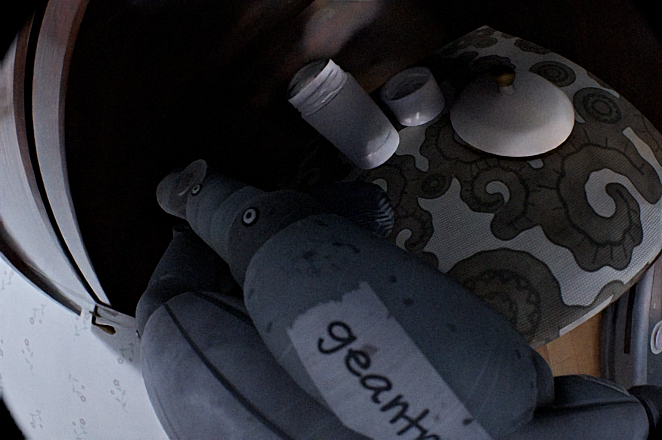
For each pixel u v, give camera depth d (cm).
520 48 10.5
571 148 6.9
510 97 8.7
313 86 11.7
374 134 15.1
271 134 42.0
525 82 8.1
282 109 41.7
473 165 11.6
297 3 14.1
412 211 13.6
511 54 11.2
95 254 5.0
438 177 13.1
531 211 8.3
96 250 5.1
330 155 23.5
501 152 9.5
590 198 5.7
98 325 15.7
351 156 17.1
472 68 14.0
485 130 9.9
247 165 32.5
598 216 5.2
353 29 28.5
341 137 15.0
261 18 9.3
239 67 21.8
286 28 27.2
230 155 30.2
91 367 18.5
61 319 16.6
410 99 13.9
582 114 6.2
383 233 11.6
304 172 26.1
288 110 42.1
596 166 5.5
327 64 11.4
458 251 10.5
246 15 6.5
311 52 31.9
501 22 13.5
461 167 12.2
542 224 7.6
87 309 14.0
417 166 14.7
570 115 6.3
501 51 12.1
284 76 35.5
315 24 27.2
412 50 31.9
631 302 8.7
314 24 27.2
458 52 16.0
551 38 8.2
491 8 12.7
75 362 15.3
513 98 8.5
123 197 7.0
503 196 9.7
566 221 6.6
